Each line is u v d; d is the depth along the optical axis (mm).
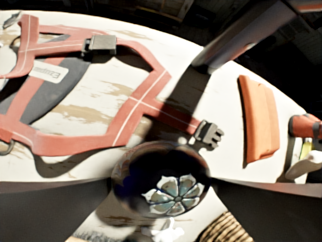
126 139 108
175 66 141
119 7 785
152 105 121
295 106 231
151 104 121
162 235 85
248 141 146
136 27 139
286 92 1436
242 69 182
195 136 119
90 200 50
